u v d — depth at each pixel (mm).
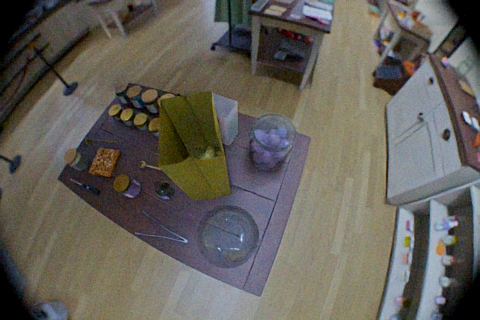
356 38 2644
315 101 1946
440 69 1002
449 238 828
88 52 2564
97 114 1905
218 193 698
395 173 1391
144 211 713
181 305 1148
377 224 1381
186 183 515
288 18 1319
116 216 700
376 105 1955
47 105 2042
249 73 2129
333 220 1413
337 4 3354
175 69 2186
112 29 2882
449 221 880
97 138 867
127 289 1173
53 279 1133
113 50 2503
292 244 1343
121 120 913
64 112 1953
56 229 1334
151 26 2780
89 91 2093
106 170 768
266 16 1360
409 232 1234
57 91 2159
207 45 2409
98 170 768
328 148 1695
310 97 1970
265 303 1161
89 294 1123
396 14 1806
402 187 1231
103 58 2422
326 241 1344
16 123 1935
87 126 1834
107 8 3063
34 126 1881
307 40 2063
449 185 870
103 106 1956
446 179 846
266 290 1202
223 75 2114
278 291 1197
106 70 2269
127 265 1254
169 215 708
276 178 775
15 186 1498
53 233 1315
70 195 1484
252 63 1940
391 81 1906
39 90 2225
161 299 1159
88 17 2778
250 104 1915
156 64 2251
